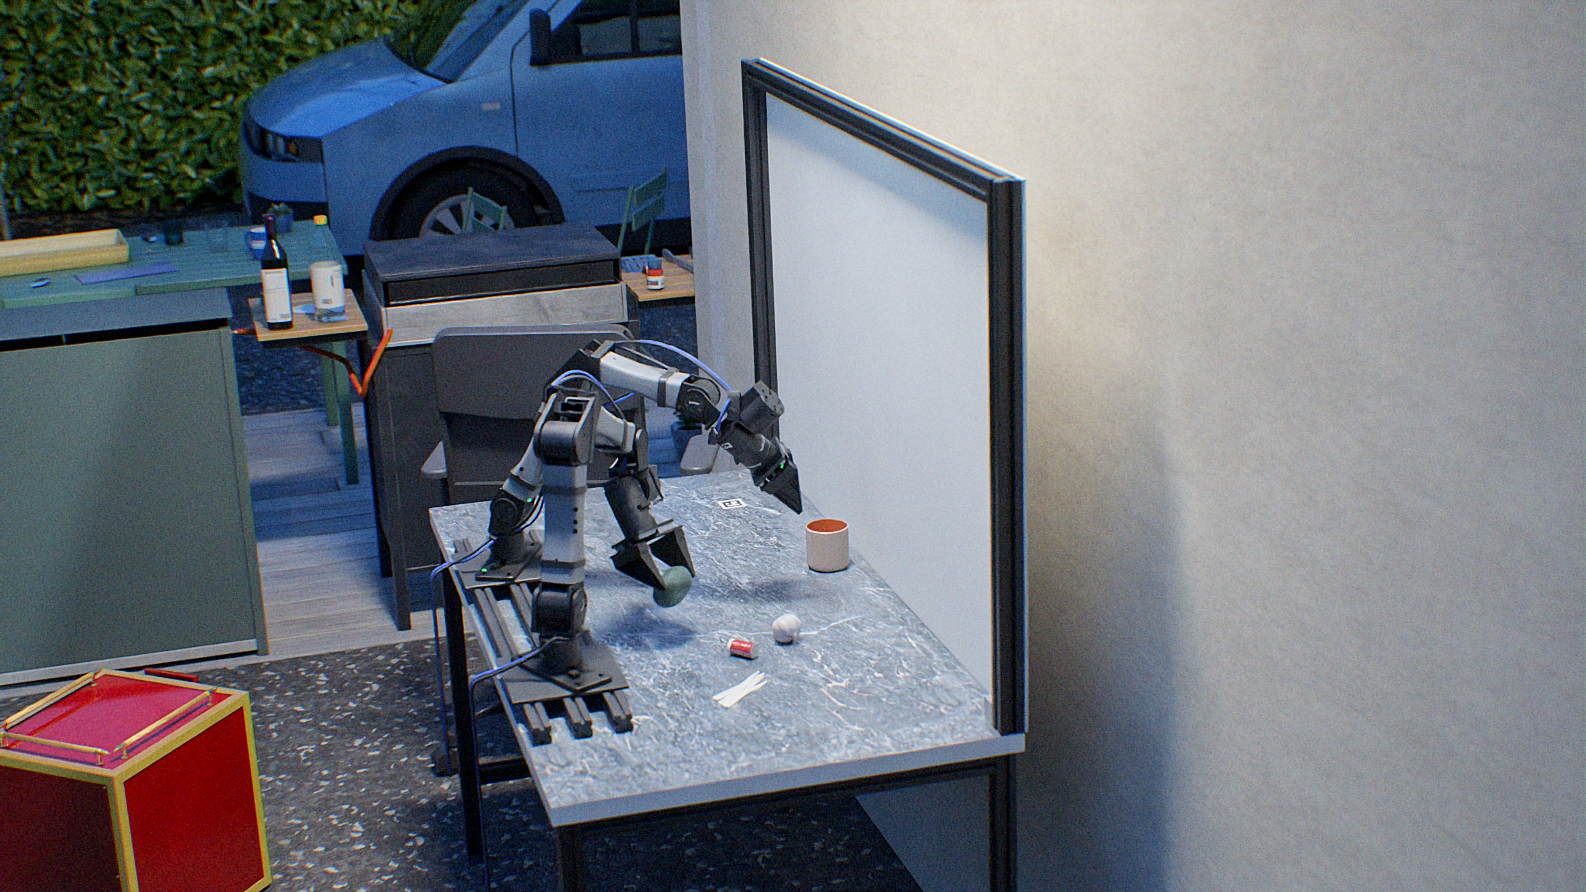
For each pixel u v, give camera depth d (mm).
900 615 3930
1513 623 2388
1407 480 2562
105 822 4300
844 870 4712
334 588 6423
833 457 4325
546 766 3406
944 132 3924
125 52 11860
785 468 3925
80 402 5642
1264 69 2771
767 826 4917
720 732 3497
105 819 4297
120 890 4339
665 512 4509
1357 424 2656
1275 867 3012
